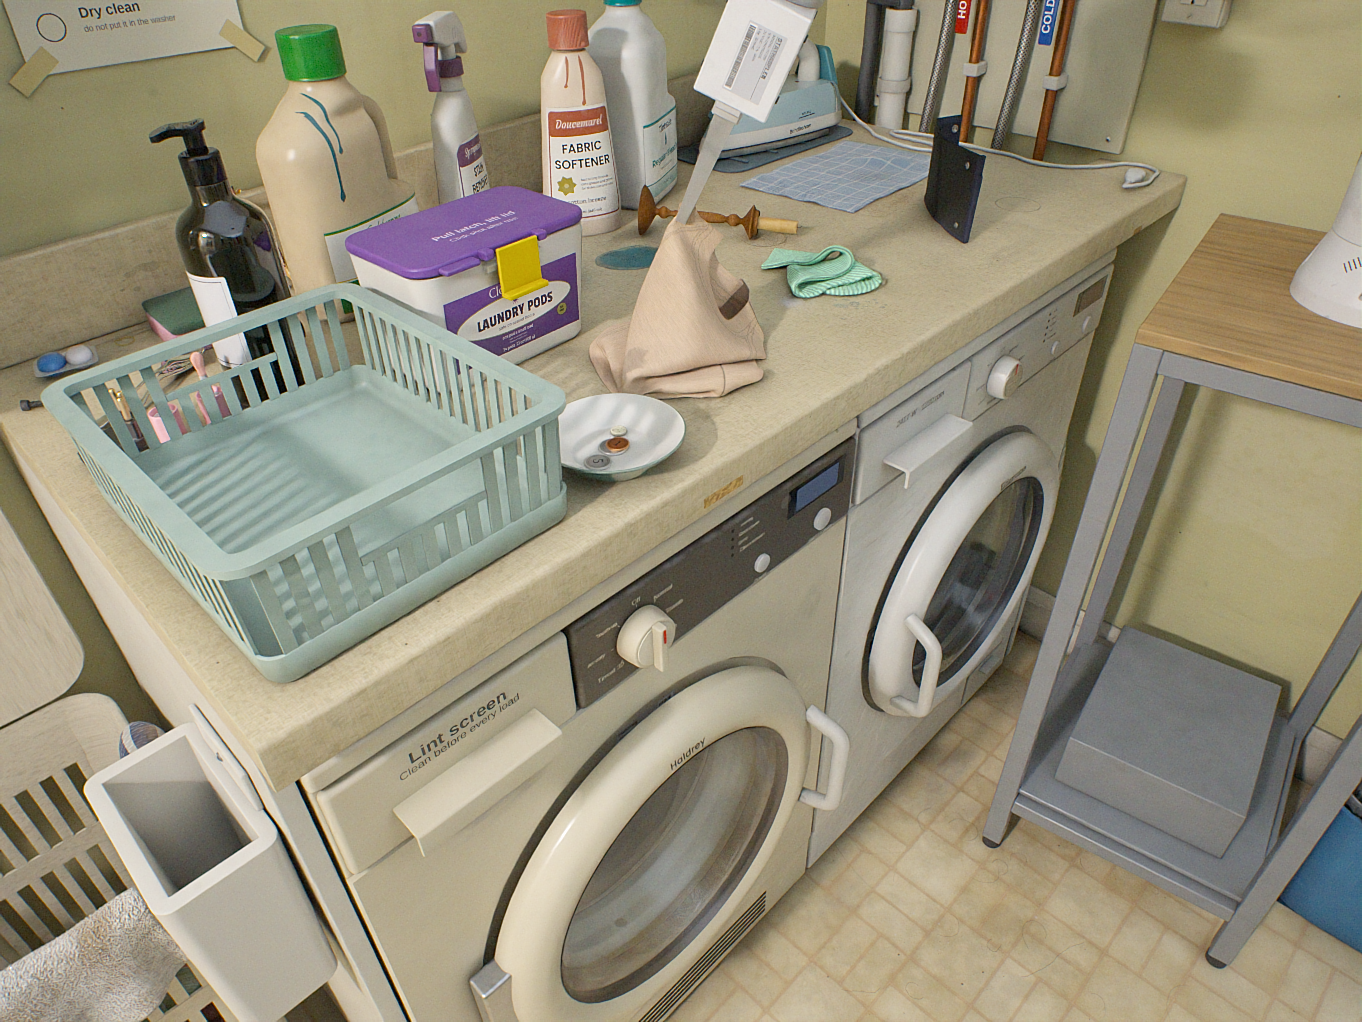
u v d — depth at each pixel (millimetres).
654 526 701
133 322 956
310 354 896
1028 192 1223
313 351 901
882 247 1079
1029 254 1054
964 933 1354
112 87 871
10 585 947
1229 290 988
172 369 860
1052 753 1428
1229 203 1248
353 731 564
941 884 1417
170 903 579
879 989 1292
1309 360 861
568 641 730
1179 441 1451
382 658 568
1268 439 1352
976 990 1287
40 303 887
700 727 857
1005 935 1350
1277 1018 1242
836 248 987
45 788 1121
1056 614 1157
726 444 751
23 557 947
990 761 1598
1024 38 1297
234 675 560
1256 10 1128
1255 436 1363
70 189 881
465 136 1018
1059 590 1136
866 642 1203
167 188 943
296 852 624
